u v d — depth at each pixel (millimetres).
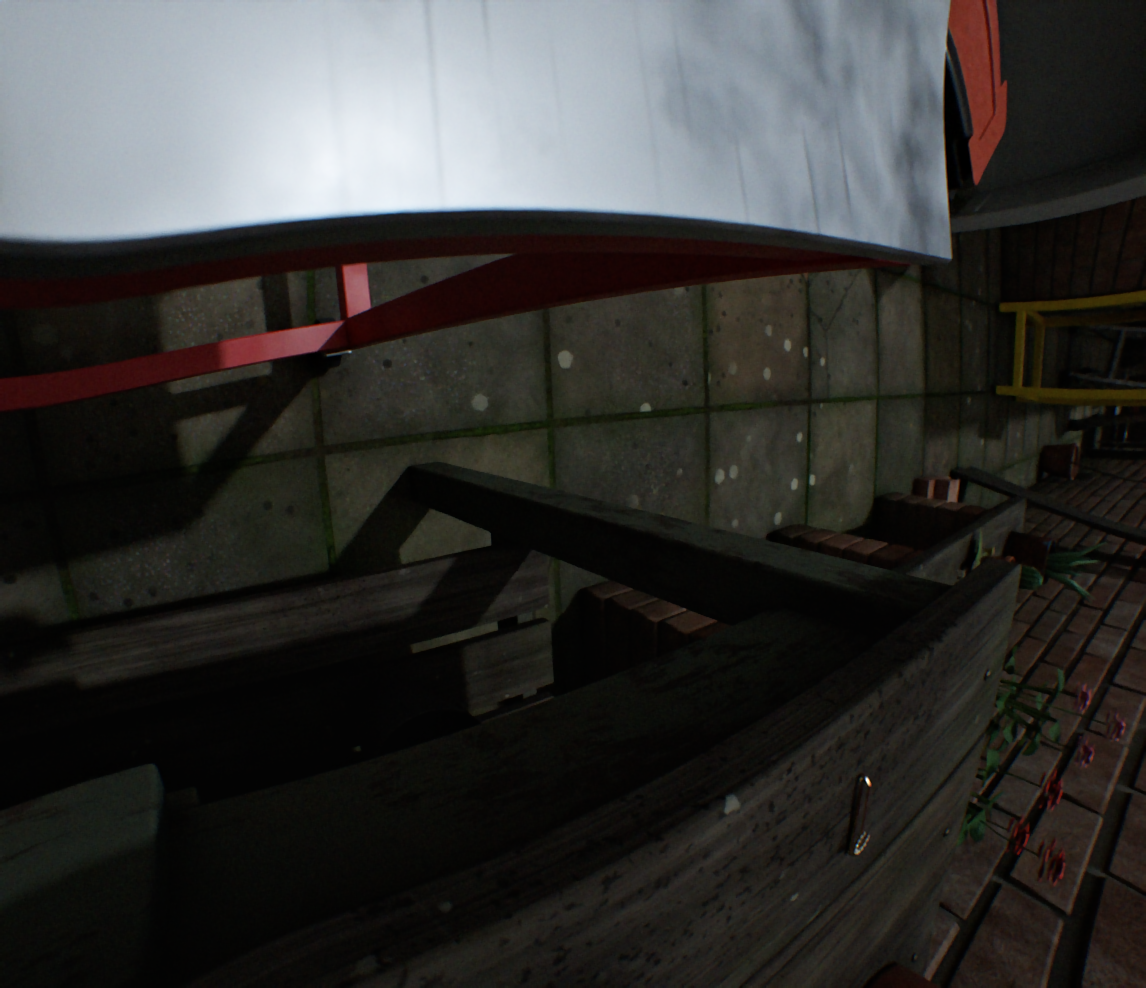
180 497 753
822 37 130
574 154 95
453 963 113
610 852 144
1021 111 1526
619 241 140
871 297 1667
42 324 615
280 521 844
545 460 1093
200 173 64
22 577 639
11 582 633
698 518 1342
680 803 162
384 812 219
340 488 891
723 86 112
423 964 109
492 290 390
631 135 101
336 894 173
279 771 884
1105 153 1466
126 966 126
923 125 167
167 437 730
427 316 479
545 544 650
